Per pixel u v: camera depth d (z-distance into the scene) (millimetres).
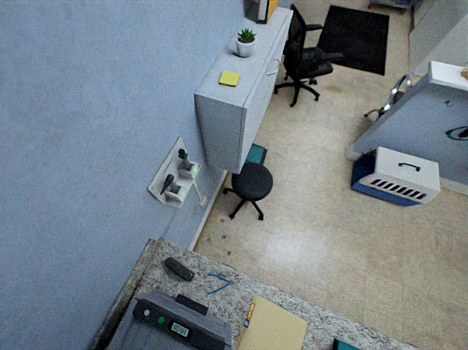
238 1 885
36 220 360
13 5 243
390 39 3165
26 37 264
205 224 1872
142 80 492
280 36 944
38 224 367
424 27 2875
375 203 1961
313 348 757
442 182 1977
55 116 331
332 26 3321
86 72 355
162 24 491
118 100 443
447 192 2010
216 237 1820
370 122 2415
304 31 1727
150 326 635
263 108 1314
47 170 349
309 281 1661
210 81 804
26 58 271
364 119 2436
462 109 1359
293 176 2093
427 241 1801
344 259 1735
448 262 1723
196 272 873
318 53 2317
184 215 1220
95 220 504
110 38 376
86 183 438
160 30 492
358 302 1594
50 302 456
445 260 1730
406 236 1821
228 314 805
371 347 758
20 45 261
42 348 481
